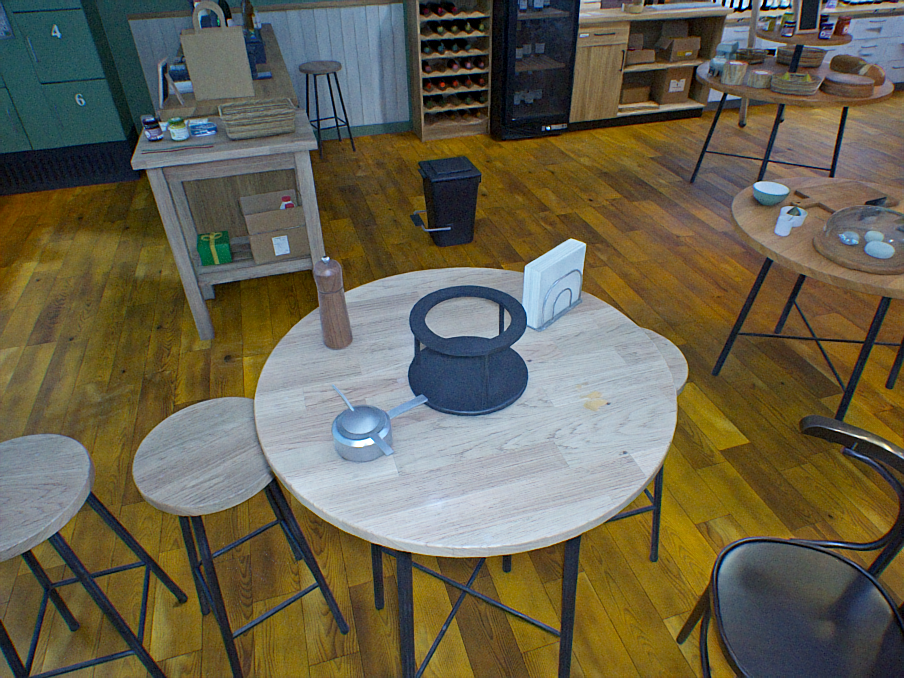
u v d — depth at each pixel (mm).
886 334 2796
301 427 950
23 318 3000
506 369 1040
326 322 1078
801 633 1223
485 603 1763
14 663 1326
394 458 895
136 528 1988
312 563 1505
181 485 1216
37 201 4173
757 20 4875
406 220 3840
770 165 4529
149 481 1225
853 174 4370
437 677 1597
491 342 913
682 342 2768
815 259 1922
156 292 3181
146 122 2398
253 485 1217
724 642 1204
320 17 4589
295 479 866
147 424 2382
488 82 4935
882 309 1975
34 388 2566
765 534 1937
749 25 5238
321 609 1755
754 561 1356
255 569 1862
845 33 3424
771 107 5739
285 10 4497
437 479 862
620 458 889
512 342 918
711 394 2480
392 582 1821
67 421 2401
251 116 2397
